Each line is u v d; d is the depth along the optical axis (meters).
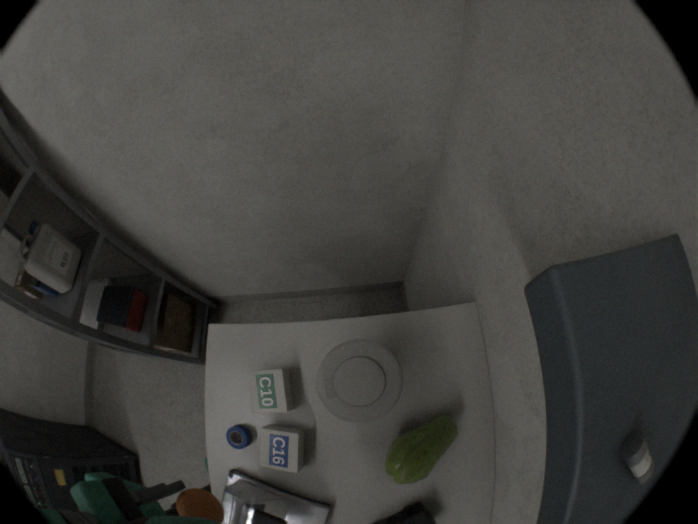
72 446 0.495
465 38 0.276
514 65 0.198
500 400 0.337
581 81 0.105
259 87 0.387
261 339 0.491
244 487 0.290
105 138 0.380
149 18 0.184
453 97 0.411
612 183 0.114
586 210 0.159
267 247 0.934
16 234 0.476
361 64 0.360
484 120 0.328
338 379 0.281
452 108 0.433
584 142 0.138
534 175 0.241
